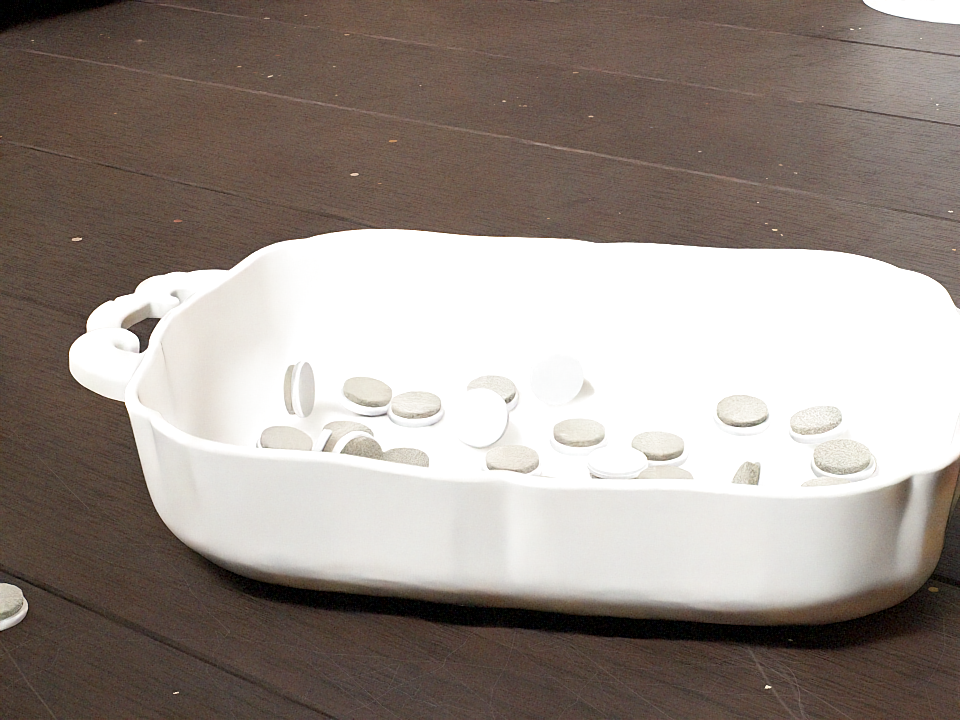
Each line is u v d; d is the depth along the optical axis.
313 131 1.317
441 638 0.659
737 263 0.826
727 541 0.613
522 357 0.854
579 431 0.785
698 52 1.530
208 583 0.700
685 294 0.838
